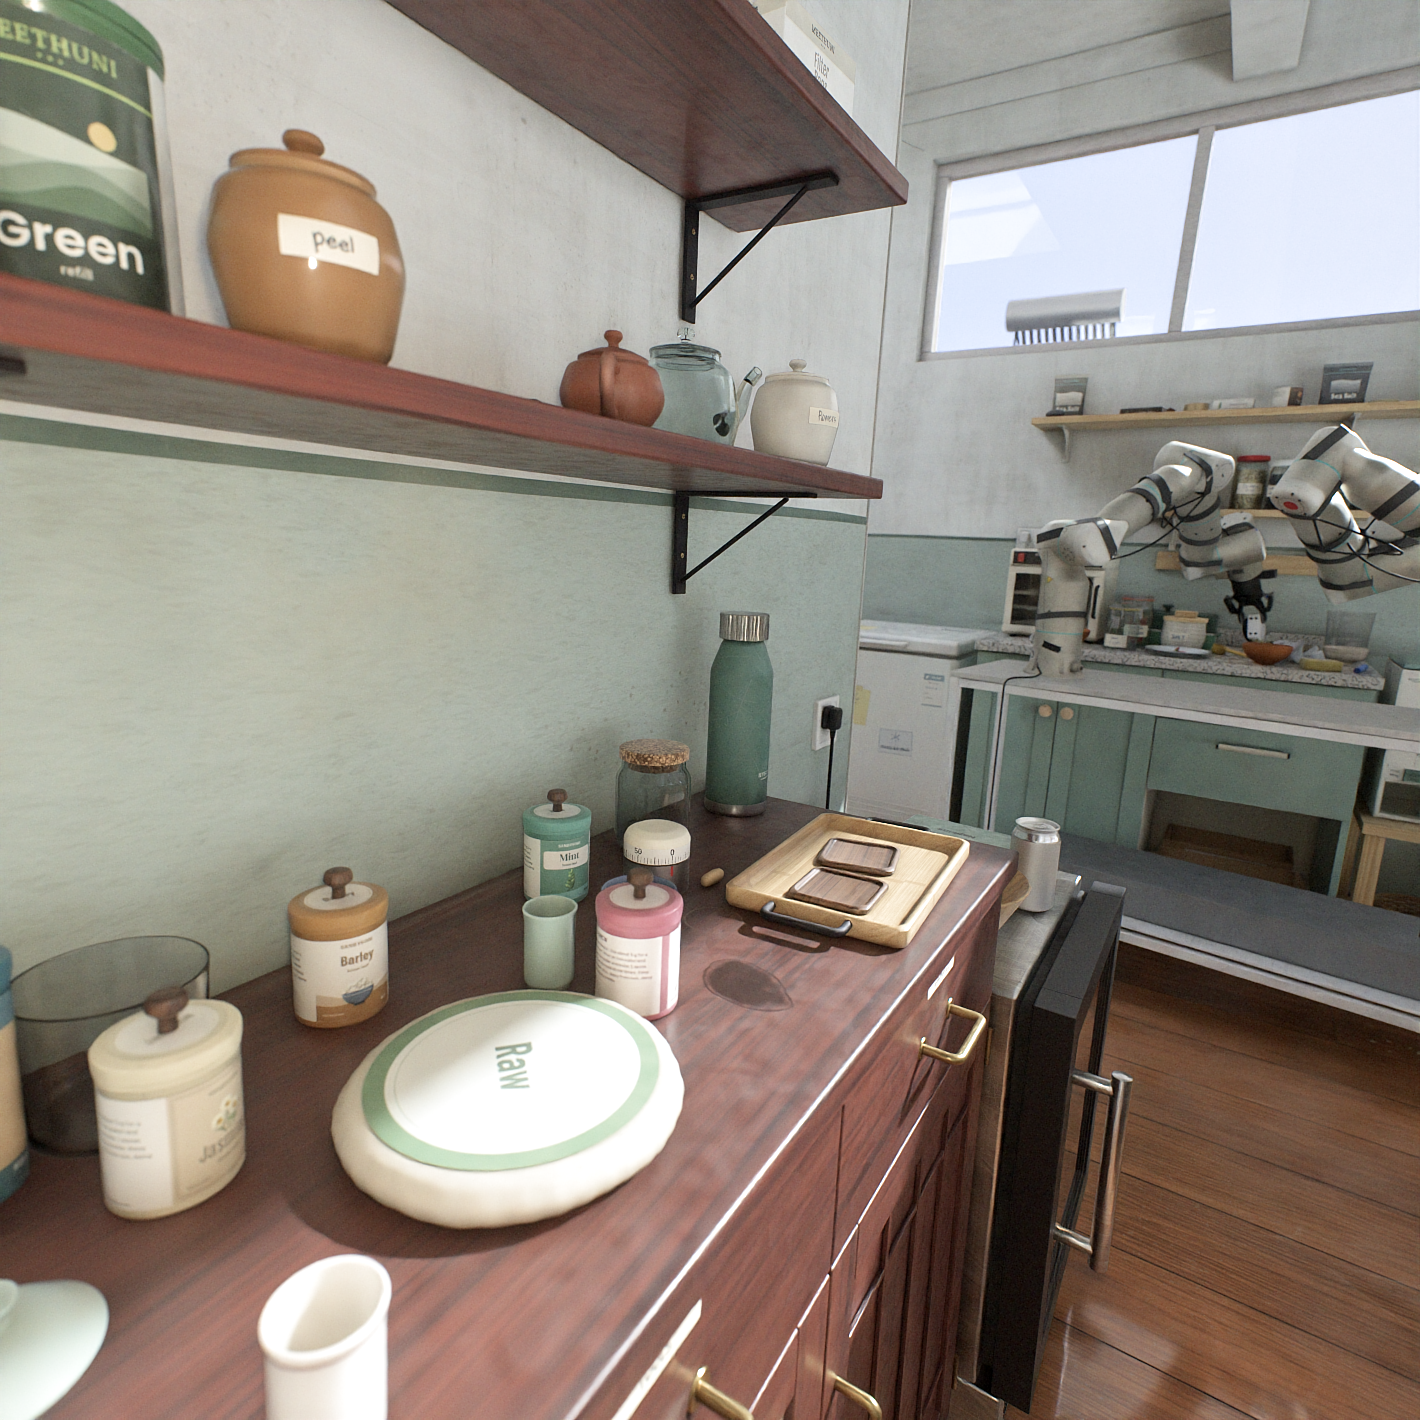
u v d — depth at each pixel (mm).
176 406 438
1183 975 2425
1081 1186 1375
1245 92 2727
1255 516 2687
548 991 572
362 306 422
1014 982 1031
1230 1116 1829
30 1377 329
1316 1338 1331
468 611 752
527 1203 404
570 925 613
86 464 499
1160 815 3118
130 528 522
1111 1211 1016
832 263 1248
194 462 547
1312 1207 1592
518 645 810
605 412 609
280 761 623
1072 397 3028
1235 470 2792
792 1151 484
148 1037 416
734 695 994
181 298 442
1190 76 2793
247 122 549
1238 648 2861
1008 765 2811
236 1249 396
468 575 747
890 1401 847
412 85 642
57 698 502
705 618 1087
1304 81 2655
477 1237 406
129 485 518
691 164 839
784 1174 479
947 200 3283
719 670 1000
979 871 889
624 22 617
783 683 1304
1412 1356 1315
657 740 923
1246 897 2166
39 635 491
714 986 636
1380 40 2558
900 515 3472
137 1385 336
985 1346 1099
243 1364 345
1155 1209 1561
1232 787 2485
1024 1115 1015
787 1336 550
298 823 642
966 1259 1082
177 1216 414
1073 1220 1309
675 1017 594
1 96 372
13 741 488
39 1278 381
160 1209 411
